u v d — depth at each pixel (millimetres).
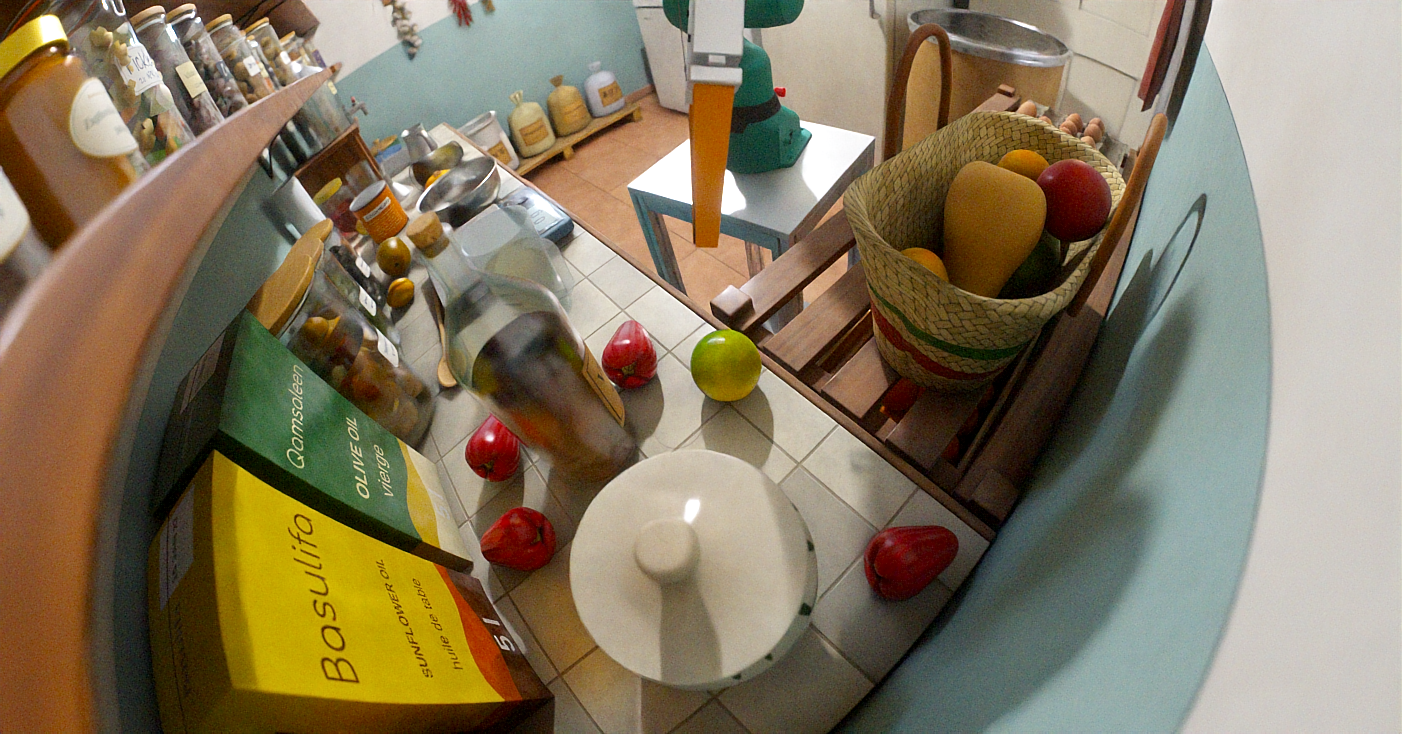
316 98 808
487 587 382
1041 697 94
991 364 359
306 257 356
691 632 207
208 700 67
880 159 1858
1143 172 215
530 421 326
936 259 364
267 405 223
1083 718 67
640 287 593
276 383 247
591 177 2544
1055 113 757
